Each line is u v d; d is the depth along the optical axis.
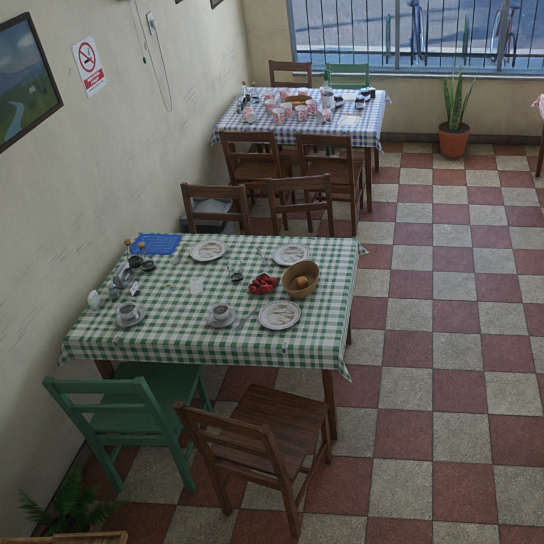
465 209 4.635
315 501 2.636
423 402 3.087
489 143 5.571
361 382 3.198
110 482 2.624
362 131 4.110
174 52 3.638
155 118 3.411
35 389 2.413
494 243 4.257
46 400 2.488
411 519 2.568
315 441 2.893
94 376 2.857
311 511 2.598
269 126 4.181
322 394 3.131
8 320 2.238
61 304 2.569
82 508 2.355
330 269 2.834
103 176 2.873
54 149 2.481
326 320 2.542
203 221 3.719
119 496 2.658
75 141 2.630
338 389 3.159
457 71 5.178
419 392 3.141
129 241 2.758
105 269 2.922
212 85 4.315
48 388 2.131
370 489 2.684
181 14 3.722
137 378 2.118
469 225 4.449
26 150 2.305
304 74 5.220
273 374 3.246
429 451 2.845
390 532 2.520
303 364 2.454
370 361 3.323
